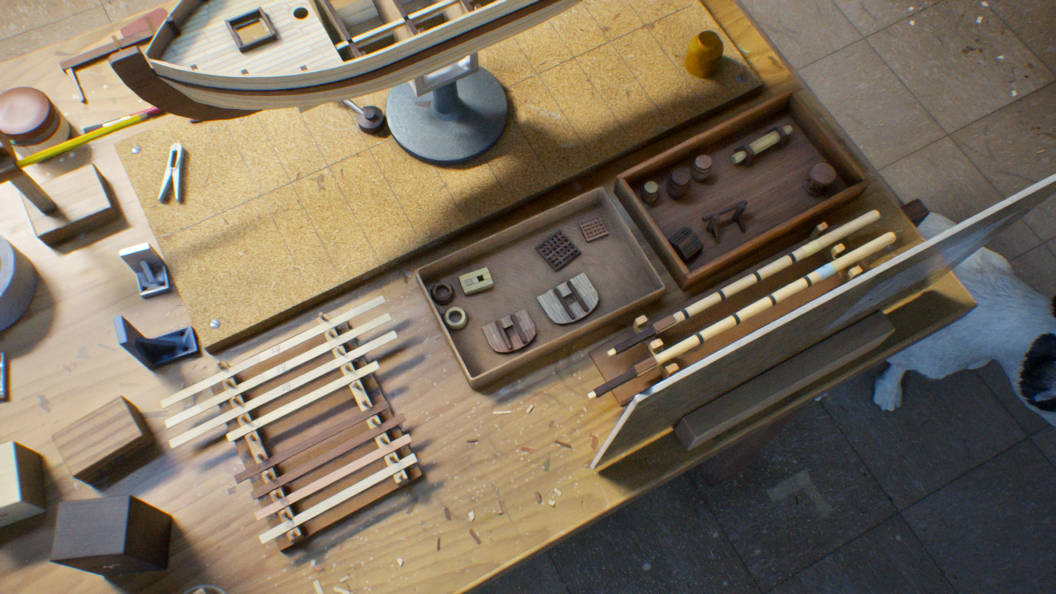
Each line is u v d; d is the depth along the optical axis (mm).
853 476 1714
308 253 972
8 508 837
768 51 1111
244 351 945
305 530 865
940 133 2023
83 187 992
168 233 978
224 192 1000
